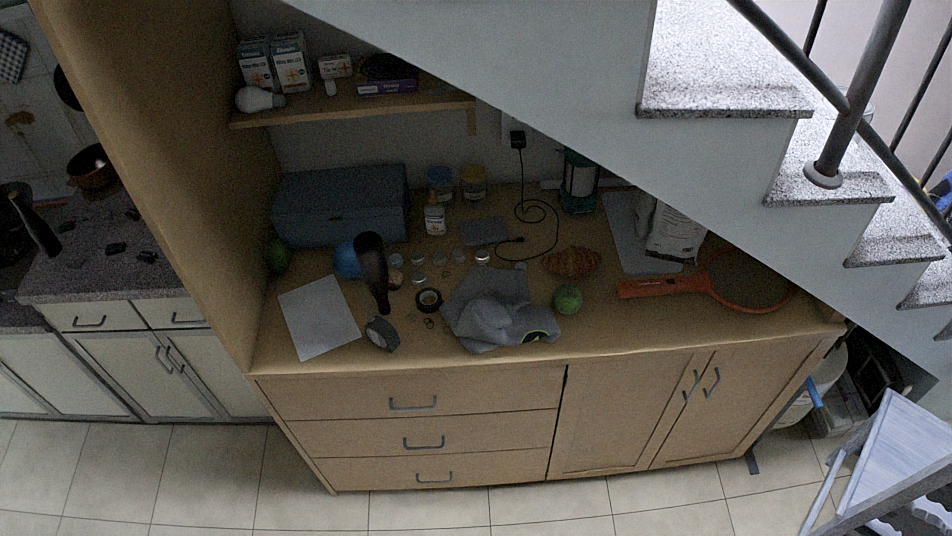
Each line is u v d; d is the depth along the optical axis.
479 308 1.202
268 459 1.880
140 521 1.704
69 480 1.791
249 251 1.227
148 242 1.442
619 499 1.758
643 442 1.591
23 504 1.712
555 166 1.529
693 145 0.789
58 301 1.344
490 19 0.635
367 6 0.612
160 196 0.843
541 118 0.745
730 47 0.848
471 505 1.767
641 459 1.684
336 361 1.190
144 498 1.763
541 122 0.750
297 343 1.222
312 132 1.396
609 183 1.525
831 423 1.780
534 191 1.535
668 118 0.738
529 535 1.692
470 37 0.651
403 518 1.741
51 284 1.347
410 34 0.643
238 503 1.767
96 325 1.387
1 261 1.514
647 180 0.837
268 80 1.157
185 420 1.900
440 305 1.275
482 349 1.172
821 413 1.845
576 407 1.368
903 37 1.538
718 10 0.950
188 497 1.774
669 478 1.795
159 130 0.841
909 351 1.340
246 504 1.765
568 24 0.643
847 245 0.979
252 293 1.229
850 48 1.577
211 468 1.851
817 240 0.963
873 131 0.822
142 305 1.387
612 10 0.631
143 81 0.787
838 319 1.195
